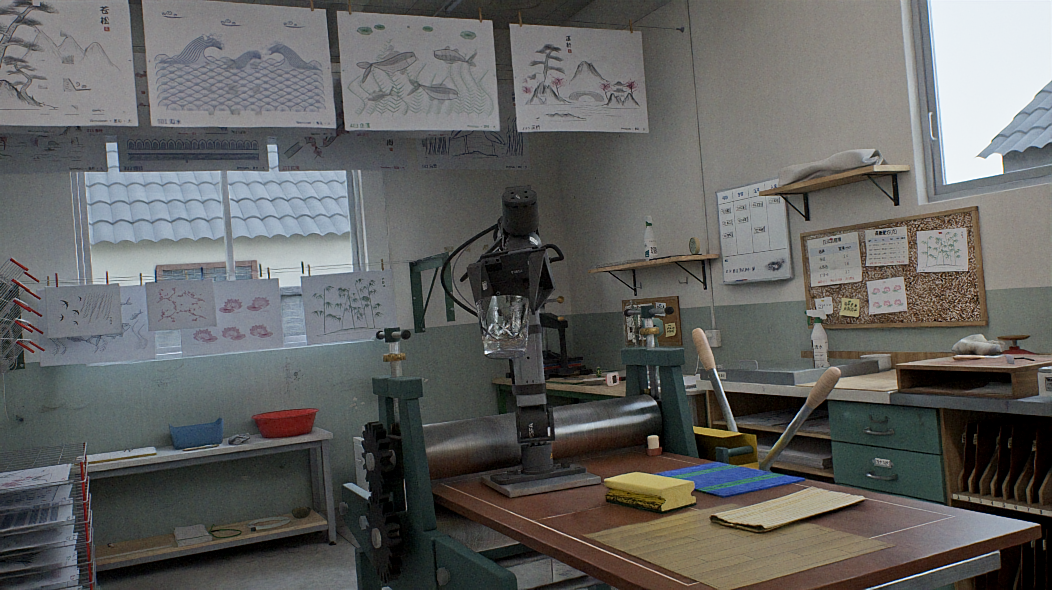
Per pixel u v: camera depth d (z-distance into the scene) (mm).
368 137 4796
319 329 5163
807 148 3993
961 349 2917
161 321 4646
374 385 1953
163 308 4655
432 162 5230
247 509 5106
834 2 3792
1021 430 2608
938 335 3439
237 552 4920
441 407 5647
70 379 4744
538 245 1515
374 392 1957
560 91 4400
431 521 1754
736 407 3884
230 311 4953
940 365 2742
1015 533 1228
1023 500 2595
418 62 4086
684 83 4770
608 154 5511
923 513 1358
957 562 1178
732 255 4489
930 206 3431
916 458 2841
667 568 1186
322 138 4964
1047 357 2718
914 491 2857
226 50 3720
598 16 5504
